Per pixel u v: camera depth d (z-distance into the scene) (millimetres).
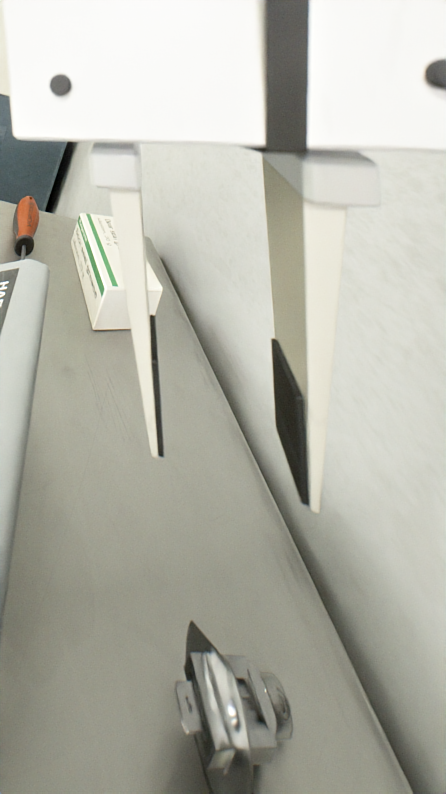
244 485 135
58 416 139
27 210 253
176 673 87
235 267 216
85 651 86
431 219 126
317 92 50
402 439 115
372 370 129
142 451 136
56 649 85
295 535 137
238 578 109
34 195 971
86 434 135
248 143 54
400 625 102
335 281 61
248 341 189
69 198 861
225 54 54
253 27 53
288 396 71
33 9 65
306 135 51
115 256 220
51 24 64
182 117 57
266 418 164
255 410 171
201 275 247
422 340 118
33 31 65
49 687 80
